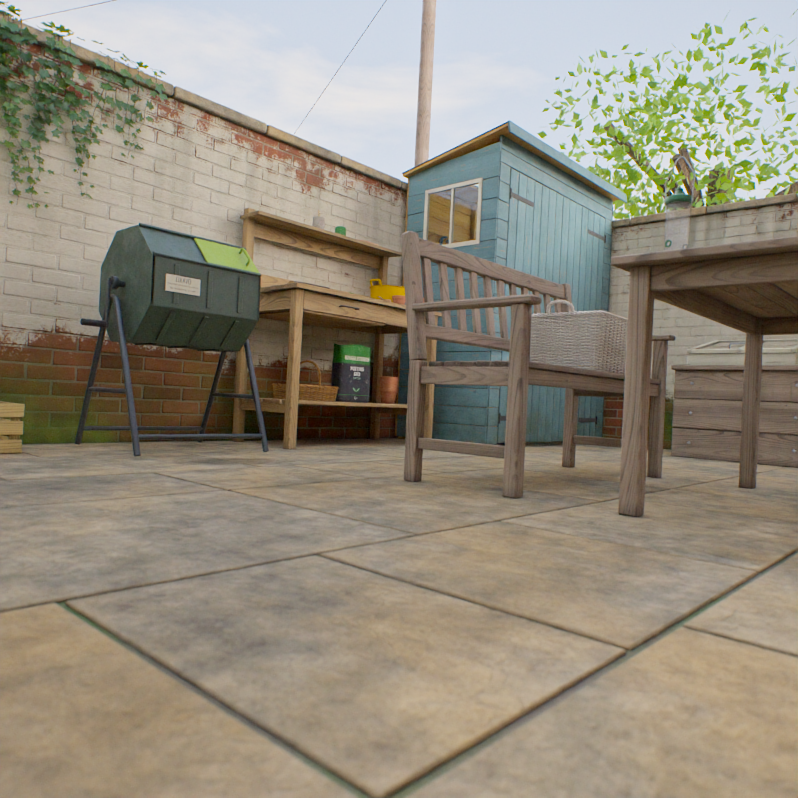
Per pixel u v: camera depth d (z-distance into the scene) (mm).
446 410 4552
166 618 844
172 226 3554
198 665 706
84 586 957
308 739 566
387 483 2290
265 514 1595
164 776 501
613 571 1205
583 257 5235
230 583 1011
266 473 2397
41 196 3067
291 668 710
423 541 1377
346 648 774
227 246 3129
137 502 1670
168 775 503
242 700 631
